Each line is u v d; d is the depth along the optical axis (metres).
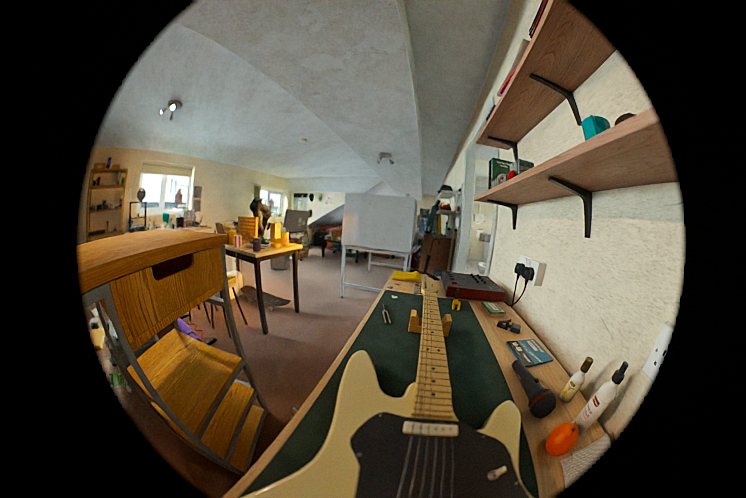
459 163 2.370
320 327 1.606
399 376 0.291
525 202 0.624
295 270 1.710
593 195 0.240
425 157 3.222
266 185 4.317
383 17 0.400
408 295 0.703
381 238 2.117
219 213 3.003
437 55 0.824
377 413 0.171
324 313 1.881
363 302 2.283
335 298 2.297
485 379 0.264
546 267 0.464
